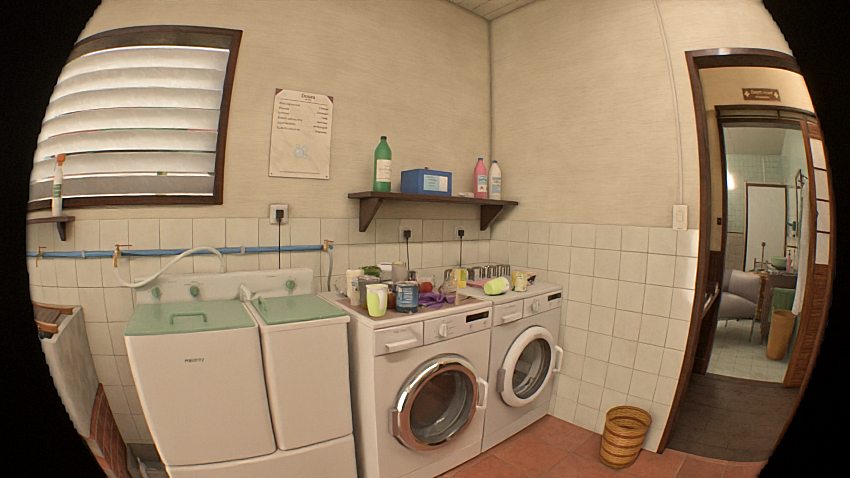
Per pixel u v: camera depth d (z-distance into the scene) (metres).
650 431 1.448
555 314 1.902
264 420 1.033
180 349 0.864
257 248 1.460
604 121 1.708
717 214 2.163
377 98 1.811
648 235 1.545
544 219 2.054
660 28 1.360
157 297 1.099
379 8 1.762
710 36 1.138
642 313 1.565
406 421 1.235
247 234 1.443
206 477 0.871
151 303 1.082
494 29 2.284
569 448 1.602
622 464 1.332
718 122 2.074
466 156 2.231
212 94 1.330
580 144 1.838
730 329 3.106
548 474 1.404
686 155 1.365
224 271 1.303
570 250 1.910
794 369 1.363
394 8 1.822
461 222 2.226
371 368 1.204
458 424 1.435
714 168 2.159
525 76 2.107
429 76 2.013
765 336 2.607
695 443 1.355
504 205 2.176
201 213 1.311
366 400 1.252
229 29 1.274
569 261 1.915
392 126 1.882
